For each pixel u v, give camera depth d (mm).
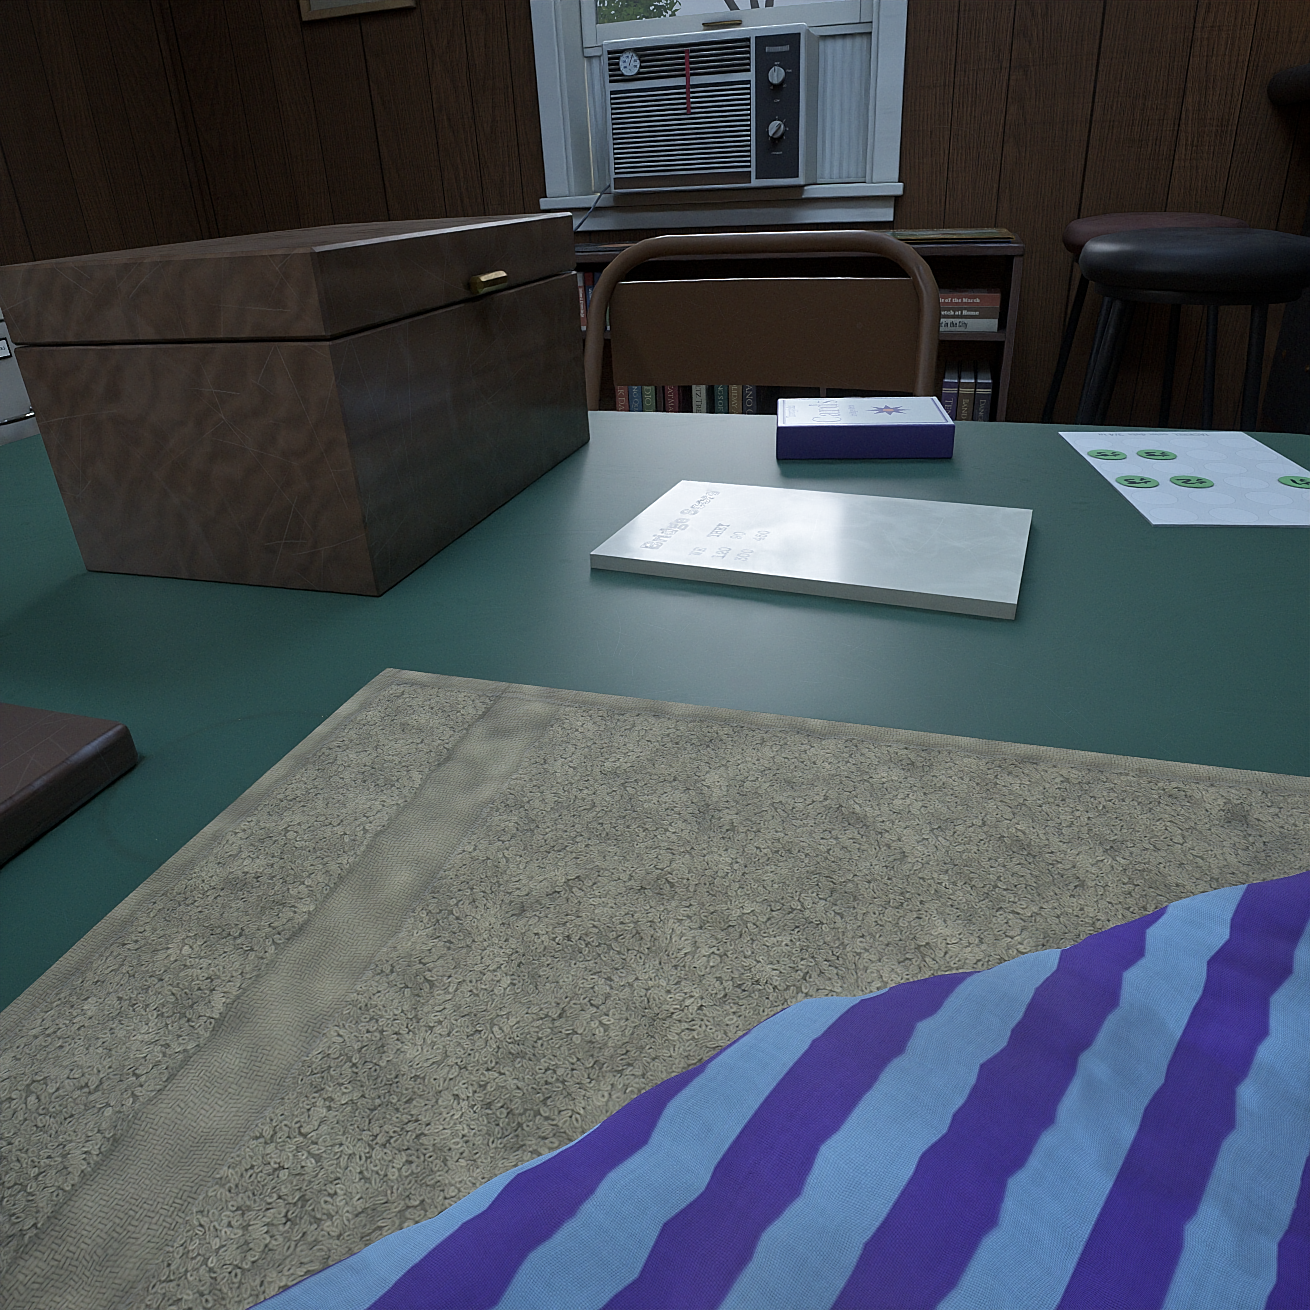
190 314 319
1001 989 152
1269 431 2119
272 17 2428
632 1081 153
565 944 182
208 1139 146
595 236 2450
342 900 196
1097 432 509
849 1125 127
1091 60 1958
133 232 2515
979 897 188
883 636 303
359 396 326
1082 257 1440
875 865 198
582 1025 164
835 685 276
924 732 243
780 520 389
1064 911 183
